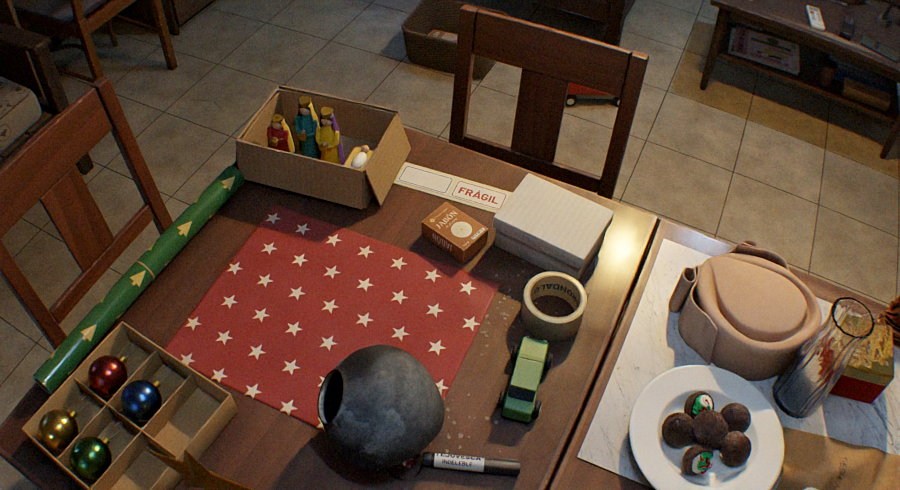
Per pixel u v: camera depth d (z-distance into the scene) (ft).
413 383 2.870
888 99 7.904
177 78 9.091
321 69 9.158
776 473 2.938
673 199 7.674
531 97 4.855
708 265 3.616
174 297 3.722
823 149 8.273
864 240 7.296
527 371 3.253
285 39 9.623
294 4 10.223
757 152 8.200
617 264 3.874
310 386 3.390
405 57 9.320
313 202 4.168
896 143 8.411
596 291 3.756
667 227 4.049
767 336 3.227
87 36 7.619
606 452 3.158
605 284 3.786
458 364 3.472
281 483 3.068
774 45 8.743
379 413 2.787
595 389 3.378
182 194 7.710
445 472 3.112
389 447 2.809
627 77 4.424
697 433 3.007
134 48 9.591
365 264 3.872
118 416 3.190
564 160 8.055
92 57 7.816
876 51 7.345
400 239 3.987
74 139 4.099
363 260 3.890
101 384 3.182
